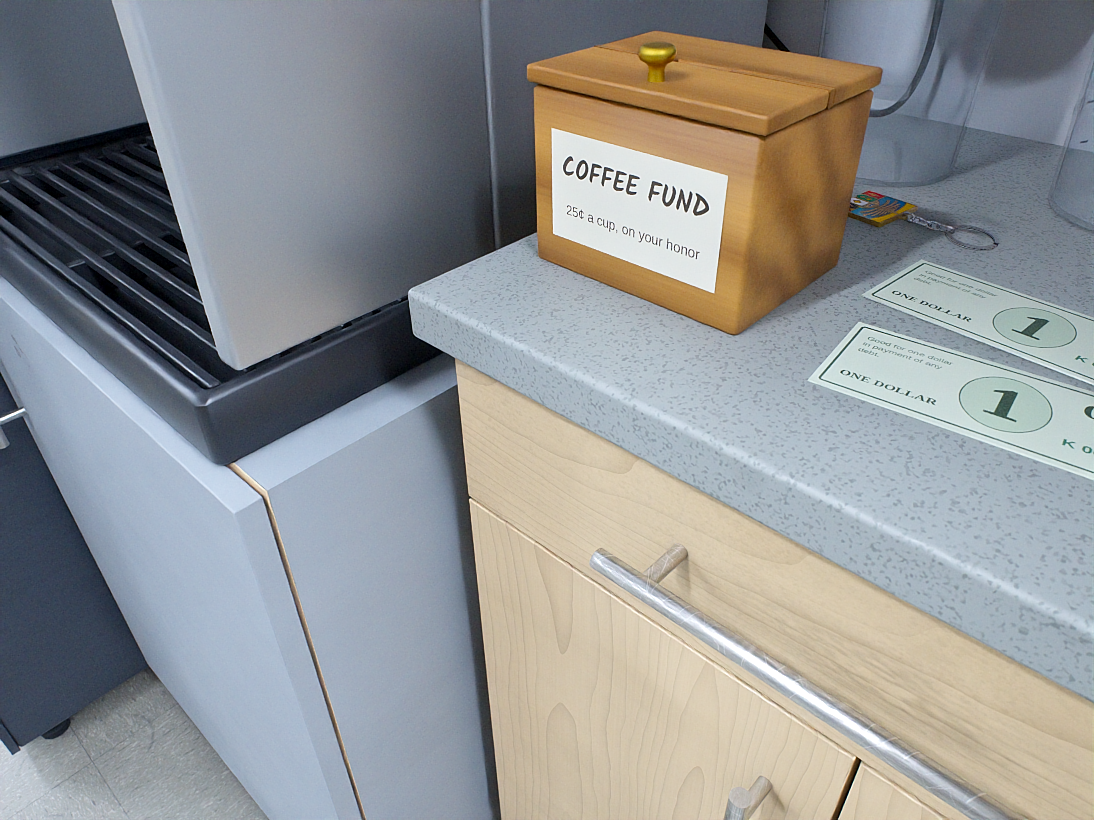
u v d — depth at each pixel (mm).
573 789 670
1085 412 347
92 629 1153
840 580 358
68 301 557
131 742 1207
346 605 558
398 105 461
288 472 478
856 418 347
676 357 389
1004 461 322
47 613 1091
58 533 1057
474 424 517
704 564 419
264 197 423
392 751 678
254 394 474
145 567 780
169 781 1157
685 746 514
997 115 660
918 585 295
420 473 560
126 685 1289
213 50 374
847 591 358
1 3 717
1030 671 310
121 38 799
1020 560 279
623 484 436
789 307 427
